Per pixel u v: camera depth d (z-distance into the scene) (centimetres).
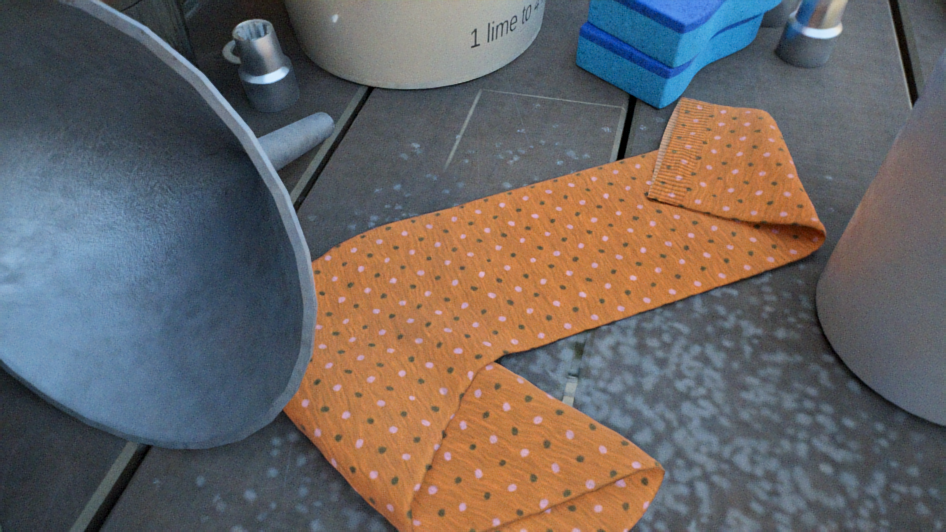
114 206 26.1
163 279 26.6
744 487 22.6
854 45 39.1
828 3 35.1
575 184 31.8
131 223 26.5
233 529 22.3
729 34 37.1
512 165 33.3
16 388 26.0
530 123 35.3
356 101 37.5
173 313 26.1
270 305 23.7
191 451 24.1
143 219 26.7
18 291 24.7
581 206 30.8
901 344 22.1
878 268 21.9
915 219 19.8
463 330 26.0
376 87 37.8
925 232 19.5
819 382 25.1
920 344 21.4
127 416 24.6
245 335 24.4
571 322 26.7
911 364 22.2
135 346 25.6
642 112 35.7
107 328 25.7
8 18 18.5
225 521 22.4
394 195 32.1
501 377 24.2
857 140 33.7
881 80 36.9
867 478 22.7
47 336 25.0
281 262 23.3
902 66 38.0
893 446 23.4
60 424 24.9
